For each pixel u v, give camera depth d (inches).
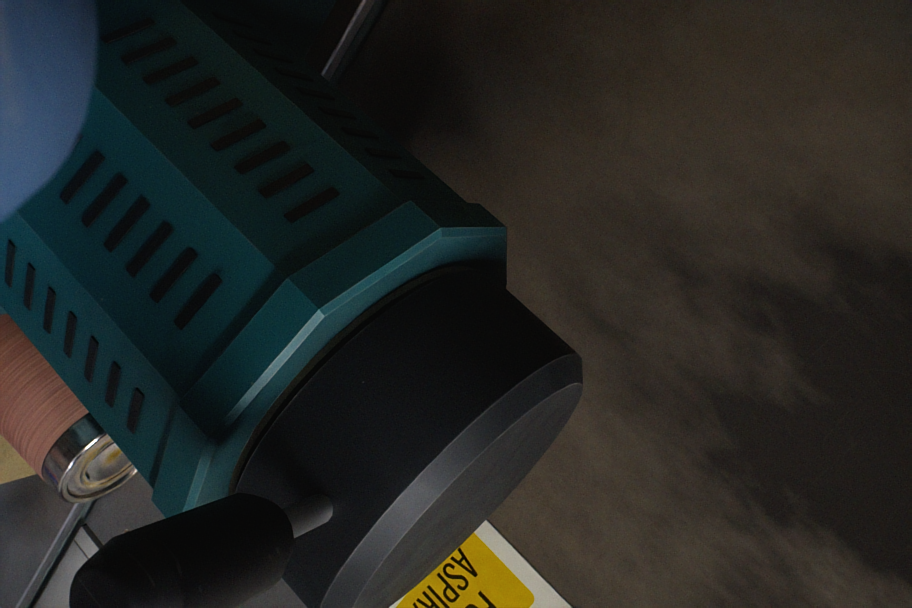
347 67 27.49
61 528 33.89
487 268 14.79
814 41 21.02
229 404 11.43
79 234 12.65
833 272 21.23
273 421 12.27
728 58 21.96
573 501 24.86
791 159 21.47
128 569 8.44
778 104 21.51
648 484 23.80
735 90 21.95
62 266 12.67
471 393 11.64
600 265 23.94
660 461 23.59
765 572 22.54
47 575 36.26
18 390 20.10
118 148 12.69
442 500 11.71
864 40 20.52
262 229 12.01
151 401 12.29
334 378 11.75
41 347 13.94
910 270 20.46
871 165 20.66
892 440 20.92
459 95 25.50
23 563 35.11
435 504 11.57
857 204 20.87
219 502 9.96
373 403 11.57
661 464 23.59
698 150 22.48
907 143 20.28
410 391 11.60
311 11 18.55
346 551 11.49
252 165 12.58
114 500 33.67
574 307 24.38
